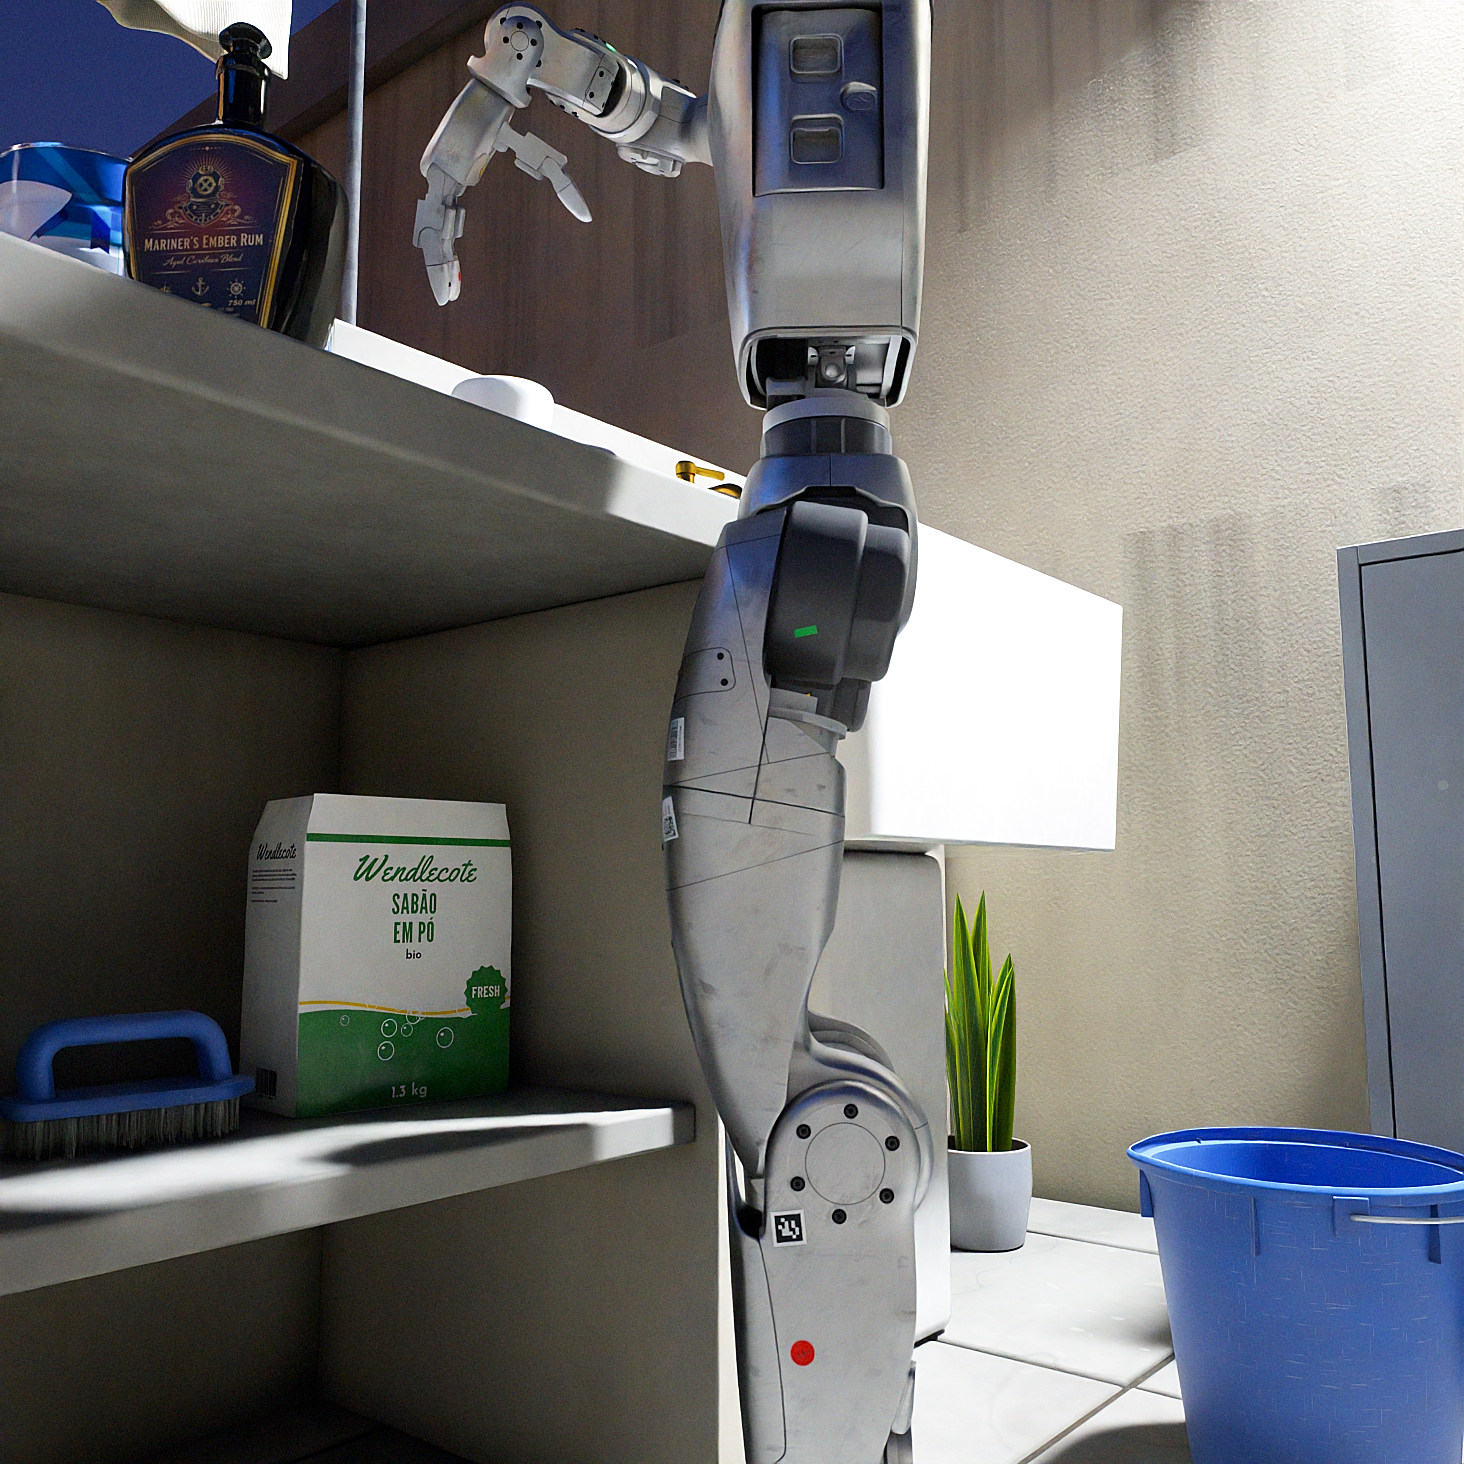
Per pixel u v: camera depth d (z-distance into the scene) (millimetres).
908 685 1217
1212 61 2141
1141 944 2080
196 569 1049
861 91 813
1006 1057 1919
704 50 2888
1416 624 1500
